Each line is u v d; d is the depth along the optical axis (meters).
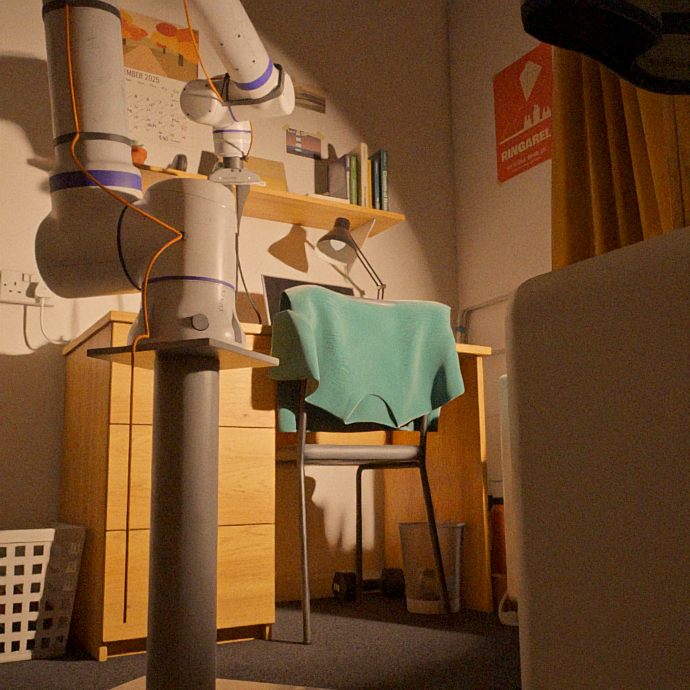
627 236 2.170
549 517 0.365
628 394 0.330
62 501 2.078
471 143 2.964
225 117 1.843
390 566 2.578
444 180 3.016
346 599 2.356
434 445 2.414
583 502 0.347
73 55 1.307
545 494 0.368
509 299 0.407
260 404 1.873
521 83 2.738
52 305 2.167
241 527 1.803
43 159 2.242
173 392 1.243
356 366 1.928
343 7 2.886
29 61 2.263
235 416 1.836
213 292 1.264
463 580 2.249
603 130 2.276
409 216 2.902
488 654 1.632
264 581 1.812
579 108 2.329
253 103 1.789
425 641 1.774
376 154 2.681
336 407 1.889
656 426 0.317
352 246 2.403
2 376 2.102
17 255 2.167
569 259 2.274
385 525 2.621
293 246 2.626
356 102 2.853
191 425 1.237
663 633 0.308
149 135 2.417
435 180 2.993
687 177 0.813
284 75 1.792
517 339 0.392
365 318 1.980
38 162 2.234
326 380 1.890
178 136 2.467
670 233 0.327
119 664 1.591
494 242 2.808
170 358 1.253
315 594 2.465
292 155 2.673
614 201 2.258
